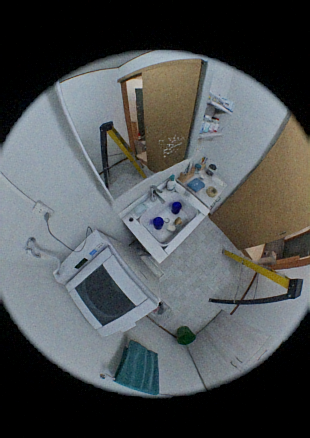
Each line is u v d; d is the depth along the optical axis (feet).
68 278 1.301
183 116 0.720
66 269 1.240
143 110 0.477
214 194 2.469
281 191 1.214
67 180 0.804
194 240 4.726
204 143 2.225
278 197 1.399
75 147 0.603
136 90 0.264
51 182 0.630
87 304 1.214
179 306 3.514
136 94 0.301
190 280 4.003
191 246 4.615
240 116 0.920
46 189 0.616
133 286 1.382
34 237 0.702
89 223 1.652
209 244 4.642
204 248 4.570
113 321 1.084
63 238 1.285
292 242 3.177
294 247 2.628
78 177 0.907
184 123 0.835
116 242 2.282
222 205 3.835
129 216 2.357
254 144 1.263
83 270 1.418
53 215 0.893
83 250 1.407
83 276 1.374
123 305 1.981
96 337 0.841
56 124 0.240
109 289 2.542
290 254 2.899
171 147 1.119
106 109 0.316
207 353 1.155
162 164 1.317
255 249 4.419
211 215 4.877
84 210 1.357
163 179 2.453
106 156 0.676
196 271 4.158
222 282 3.861
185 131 0.978
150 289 1.593
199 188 2.634
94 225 1.808
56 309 0.682
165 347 1.667
